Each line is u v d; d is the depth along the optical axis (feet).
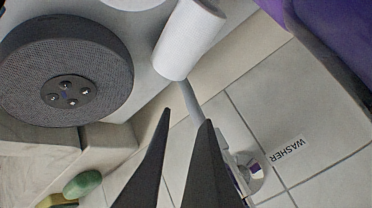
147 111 1.145
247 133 0.786
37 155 0.697
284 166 0.688
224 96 0.874
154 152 0.235
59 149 0.735
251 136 0.775
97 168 1.080
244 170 0.676
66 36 0.372
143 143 1.111
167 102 1.077
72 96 0.515
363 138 0.569
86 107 0.586
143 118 1.151
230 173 0.589
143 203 0.190
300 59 0.730
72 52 0.412
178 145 0.953
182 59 0.551
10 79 0.379
